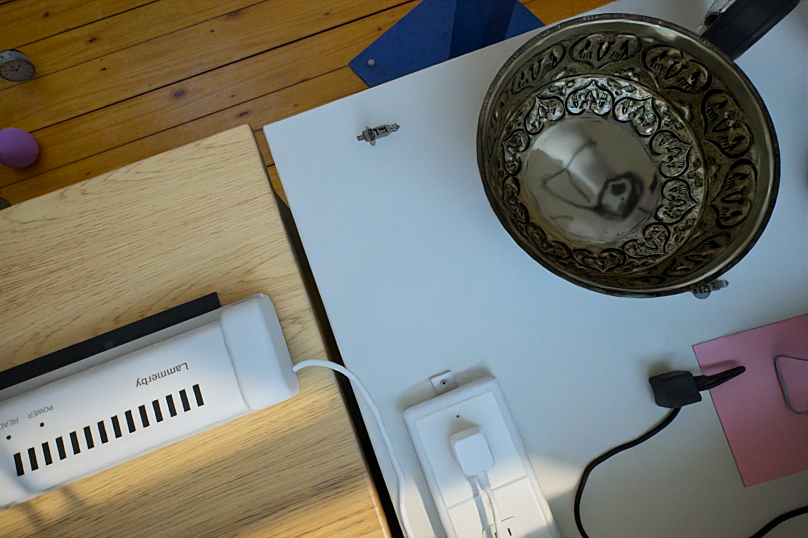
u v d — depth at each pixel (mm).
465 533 436
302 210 524
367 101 548
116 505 482
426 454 450
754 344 488
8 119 1376
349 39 1412
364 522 476
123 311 520
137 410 436
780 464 466
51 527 479
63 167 1346
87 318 519
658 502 462
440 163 532
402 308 502
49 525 479
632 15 423
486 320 498
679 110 465
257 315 451
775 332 490
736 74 411
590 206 470
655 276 412
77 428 434
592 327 495
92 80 1397
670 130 473
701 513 460
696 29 560
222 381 440
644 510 461
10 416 436
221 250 531
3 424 435
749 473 465
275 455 489
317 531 475
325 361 485
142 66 1404
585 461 470
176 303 521
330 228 519
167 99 1382
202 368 442
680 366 487
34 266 531
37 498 484
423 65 1379
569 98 485
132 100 1383
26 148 1287
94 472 458
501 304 501
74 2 1448
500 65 554
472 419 455
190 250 532
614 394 482
